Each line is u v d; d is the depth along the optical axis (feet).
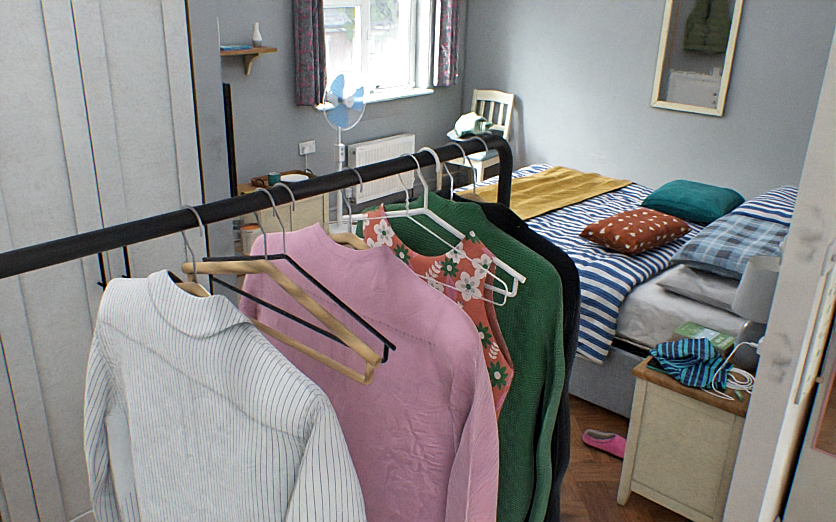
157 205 7.559
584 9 18.183
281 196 3.120
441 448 3.498
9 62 6.149
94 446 3.727
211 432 3.004
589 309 10.247
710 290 9.588
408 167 3.695
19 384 6.935
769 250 9.498
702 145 17.144
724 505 8.054
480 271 3.755
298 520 2.644
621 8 17.554
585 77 18.654
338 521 2.700
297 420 2.591
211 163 7.886
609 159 18.820
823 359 7.858
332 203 18.582
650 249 10.937
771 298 7.896
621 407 10.548
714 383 7.911
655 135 17.836
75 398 7.442
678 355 8.359
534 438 4.391
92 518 7.950
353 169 3.422
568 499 9.062
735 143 16.636
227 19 14.925
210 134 7.780
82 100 6.665
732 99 16.425
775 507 8.103
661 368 8.271
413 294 3.309
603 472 9.570
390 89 19.669
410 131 20.091
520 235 4.075
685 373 8.163
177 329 2.960
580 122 19.087
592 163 19.174
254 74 15.774
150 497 3.569
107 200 7.104
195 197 7.848
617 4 17.593
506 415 4.215
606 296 10.101
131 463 3.827
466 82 21.176
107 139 6.941
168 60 7.194
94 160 6.903
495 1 19.813
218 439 2.974
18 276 6.683
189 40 7.343
